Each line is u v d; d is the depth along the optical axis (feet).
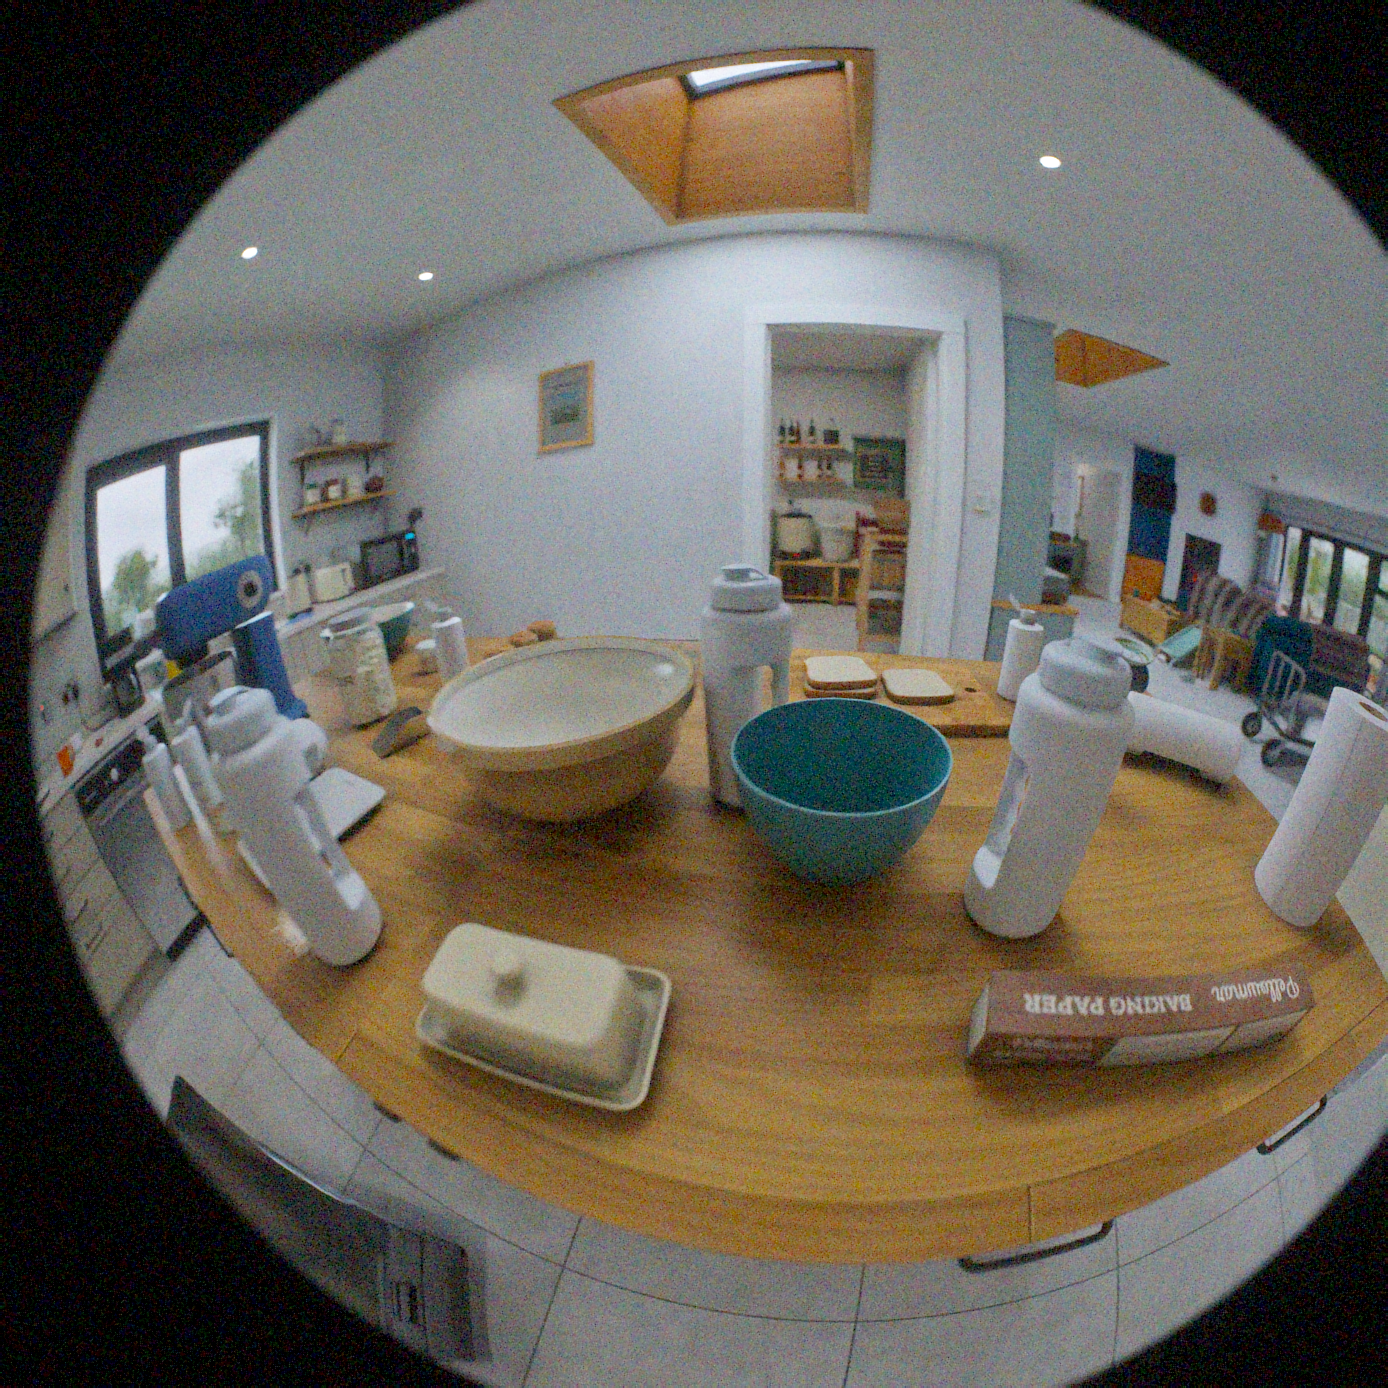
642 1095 0.691
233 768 0.547
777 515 16.789
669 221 4.552
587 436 6.809
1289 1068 0.397
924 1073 0.788
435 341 6.170
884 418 14.869
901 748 1.515
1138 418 12.746
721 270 5.518
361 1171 1.210
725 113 3.453
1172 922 1.034
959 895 1.289
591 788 1.283
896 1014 0.943
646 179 3.391
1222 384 6.365
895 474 14.786
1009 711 2.408
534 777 1.183
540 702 1.902
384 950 0.920
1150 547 20.282
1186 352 5.791
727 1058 0.843
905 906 1.266
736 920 1.228
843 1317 1.028
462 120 1.221
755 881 1.369
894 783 1.527
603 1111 0.684
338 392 5.421
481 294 5.615
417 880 1.200
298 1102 1.416
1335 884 0.696
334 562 6.615
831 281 5.441
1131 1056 0.646
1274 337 3.162
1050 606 7.014
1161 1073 0.612
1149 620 13.674
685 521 7.280
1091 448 17.814
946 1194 0.508
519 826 1.522
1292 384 4.161
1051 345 5.325
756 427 6.512
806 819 1.067
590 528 7.498
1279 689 9.542
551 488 7.282
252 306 1.901
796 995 1.007
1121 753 0.869
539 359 6.335
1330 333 1.810
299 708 2.046
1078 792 0.893
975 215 3.912
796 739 1.587
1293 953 0.721
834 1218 0.489
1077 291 5.304
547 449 6.950
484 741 1.634
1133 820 1.515
